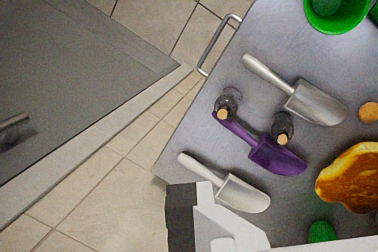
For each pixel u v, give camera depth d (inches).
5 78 28.13
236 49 21.22
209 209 3.49
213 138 24.13
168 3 53.45
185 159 24.08
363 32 20.18
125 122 32.47
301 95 22.12
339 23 17.57
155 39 56.12
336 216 26.30
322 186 22.90
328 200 23.70
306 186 25.30
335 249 2.44
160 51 56.05
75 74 35.04
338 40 20.50
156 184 28.86
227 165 25.03
